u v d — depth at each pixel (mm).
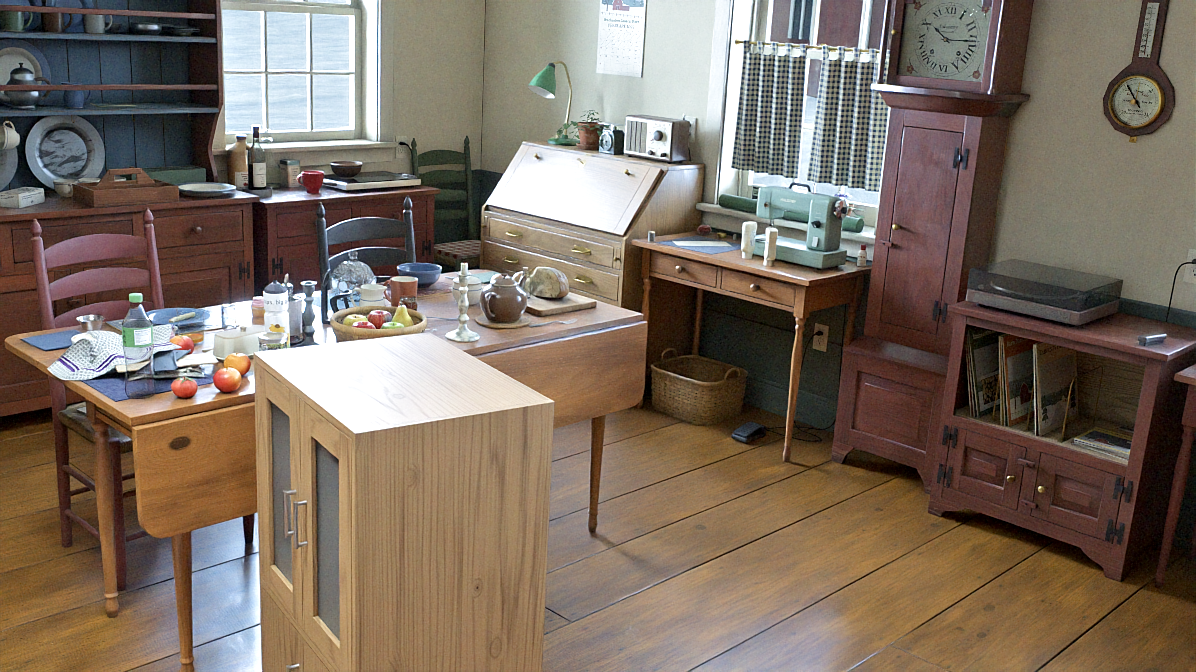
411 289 3656
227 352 3052
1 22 4402
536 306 3734
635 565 3718
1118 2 3963
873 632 3387
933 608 3550
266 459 2716
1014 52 4114
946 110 4179
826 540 3980
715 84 5195
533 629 2614
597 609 3430
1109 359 4125
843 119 4823
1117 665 3282
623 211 5105
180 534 2812
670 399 5116
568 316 3722
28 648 3056
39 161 4728
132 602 3317
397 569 2371
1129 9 3941
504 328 3530
